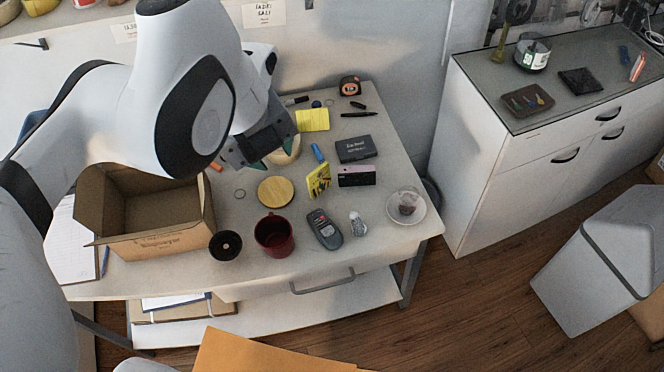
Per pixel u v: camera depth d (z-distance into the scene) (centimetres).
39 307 8.8
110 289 53.6
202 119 26.5
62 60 76.8
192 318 98.1
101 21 59.4
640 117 153.9
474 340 127.8
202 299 104.1
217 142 28.5
